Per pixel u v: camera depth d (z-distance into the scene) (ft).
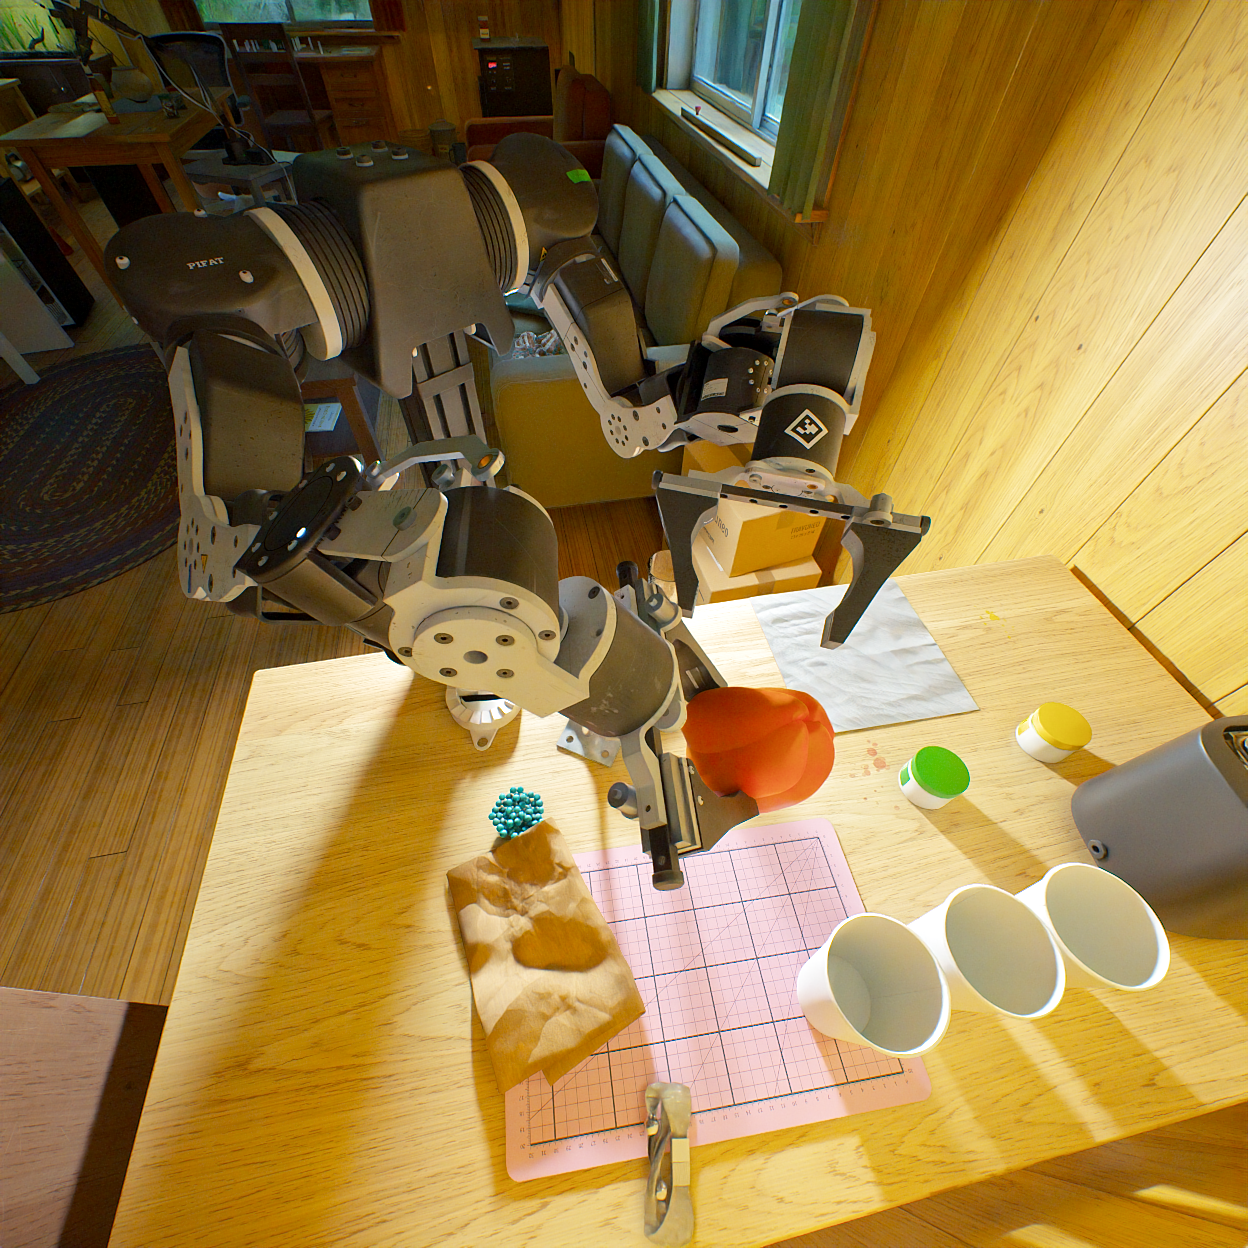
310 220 1.323
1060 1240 1.285
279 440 1.187
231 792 2.044
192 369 1.146
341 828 1.965
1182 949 1.748
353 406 6.226
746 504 4.454
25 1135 1.382
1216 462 2.211
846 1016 1.603
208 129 10.140
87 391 8.342
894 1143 1.464
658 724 0.803
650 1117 1.457
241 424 1.132
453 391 1.815
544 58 13.195
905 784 2.027
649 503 6.839
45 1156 1.422
